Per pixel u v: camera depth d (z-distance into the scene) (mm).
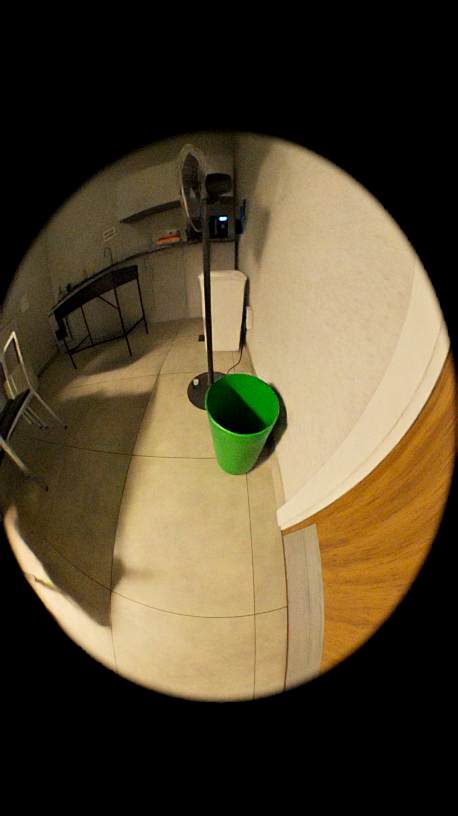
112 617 228
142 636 213
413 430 77
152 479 643
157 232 1347
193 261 1355
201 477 659
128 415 874
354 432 195
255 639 243
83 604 203
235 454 514
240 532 518
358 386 192
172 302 1673
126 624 230
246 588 384
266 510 565
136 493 596
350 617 74
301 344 390
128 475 645
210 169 603
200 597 364
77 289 1201
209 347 788
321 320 278
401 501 81
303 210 189
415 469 67
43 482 468
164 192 782
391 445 117
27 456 574
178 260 1329
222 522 544
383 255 61
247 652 204
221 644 236
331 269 195
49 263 814
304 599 239
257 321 861
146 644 191
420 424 65
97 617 194
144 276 1392
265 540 492
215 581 404
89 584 287
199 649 217
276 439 632
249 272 930
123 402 945
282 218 305
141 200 782
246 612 323
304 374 390
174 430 809
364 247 90
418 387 66
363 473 172
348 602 102
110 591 307
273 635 242
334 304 220
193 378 1048
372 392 159
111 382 1096
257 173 298
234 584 396
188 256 1309
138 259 1228
